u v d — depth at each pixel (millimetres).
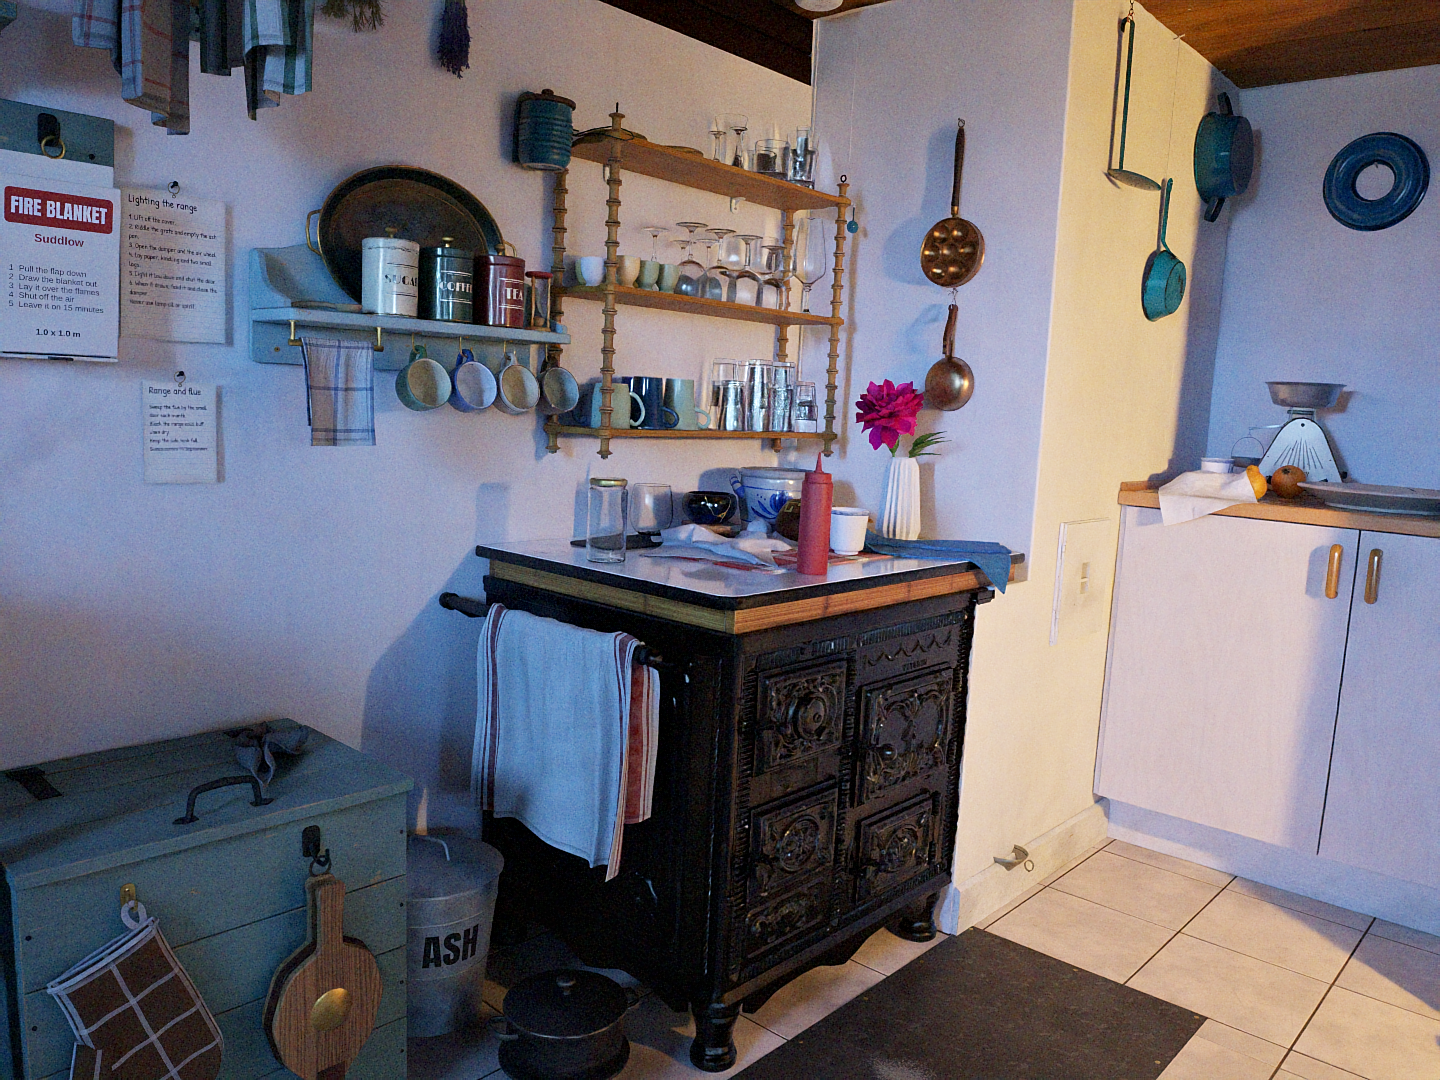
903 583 1932
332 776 1489
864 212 2483
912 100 2376
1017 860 2295
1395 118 2630
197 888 1299
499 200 1939
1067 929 2242
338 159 1705
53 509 1461
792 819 1734
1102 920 2289
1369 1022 1917
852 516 2037
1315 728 2314
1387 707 2216
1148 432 2662
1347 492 2281
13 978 1186
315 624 1776
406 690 1923
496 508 2021
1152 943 2193
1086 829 2644
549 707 1702
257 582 1692
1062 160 2156
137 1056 1243
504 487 2028
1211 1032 1872
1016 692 2287
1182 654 2500
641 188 2186
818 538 1808
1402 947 2208
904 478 2297
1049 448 2259
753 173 2159
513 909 2020
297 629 1753
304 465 1728
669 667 1634
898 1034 1830
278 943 1388
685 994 1708
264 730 1594
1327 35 2428
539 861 1960
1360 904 2360
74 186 1369
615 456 2227
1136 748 2588
